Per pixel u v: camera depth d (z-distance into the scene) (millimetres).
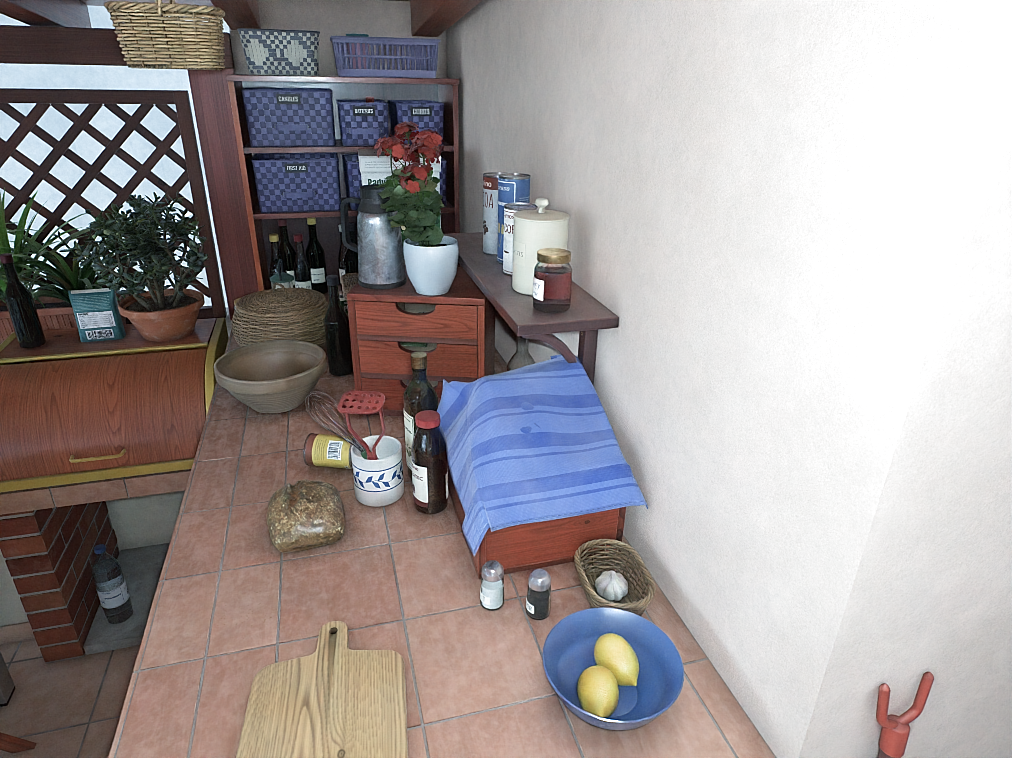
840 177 668
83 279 2222
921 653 804
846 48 644
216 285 2575
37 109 2195
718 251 887
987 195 536
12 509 1934
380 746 856
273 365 1845
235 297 2573
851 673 780
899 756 832
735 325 866
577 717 921
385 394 1692
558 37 1366
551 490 1127
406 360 1646
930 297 581
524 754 869
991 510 720
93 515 2435
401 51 2327
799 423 764
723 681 982
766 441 827
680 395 1024
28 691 2108
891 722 822
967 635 817
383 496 1345
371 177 2006
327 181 2264
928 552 721
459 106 2331
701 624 1031
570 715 923
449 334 1607
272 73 2095
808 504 763
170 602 1105
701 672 994
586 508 1144
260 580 1157
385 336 1624
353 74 2156
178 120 2311
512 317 1196
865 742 859
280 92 2112
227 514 1326
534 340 1739
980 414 648
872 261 639
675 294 1008
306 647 1024
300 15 2279
